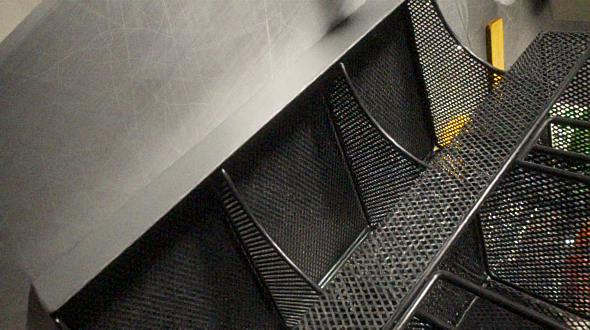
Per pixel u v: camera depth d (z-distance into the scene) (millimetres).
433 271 260
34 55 286
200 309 398
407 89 528
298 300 389
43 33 287
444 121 546
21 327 309
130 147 335
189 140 365
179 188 328
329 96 438
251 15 381
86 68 307
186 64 352
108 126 323
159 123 346
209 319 408
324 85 434
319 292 337
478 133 336
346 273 285
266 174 418
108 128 323
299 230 460
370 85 489
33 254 306
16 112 285
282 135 422
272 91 389
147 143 343
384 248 288
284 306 429
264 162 414
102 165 325
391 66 503
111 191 332
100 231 324
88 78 309
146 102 337
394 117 522
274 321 457
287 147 431
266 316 449
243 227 383
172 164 358
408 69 523
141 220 316
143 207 327
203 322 402
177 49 345
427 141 575
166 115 349
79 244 321
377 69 492
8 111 283
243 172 404
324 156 461
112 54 316
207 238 392
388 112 514
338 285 290
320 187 465
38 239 306
